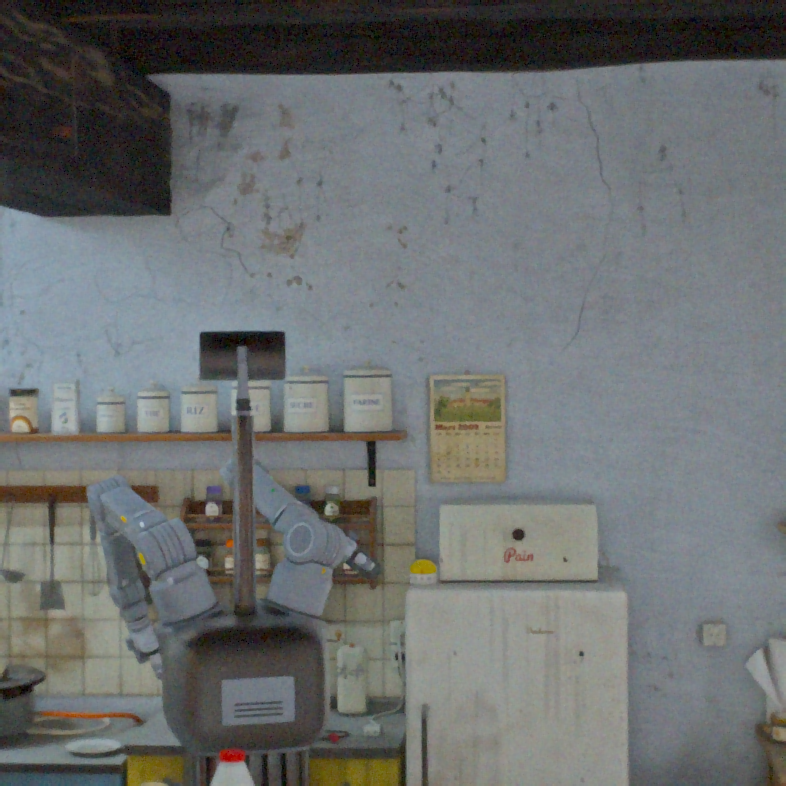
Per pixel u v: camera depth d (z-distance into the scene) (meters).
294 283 5.174
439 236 5.129
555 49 4.807
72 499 5.226
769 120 5.042
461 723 4.547
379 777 4.617
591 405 5.103
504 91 5.103
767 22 4.763
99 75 4.370
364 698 4.985
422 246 5.135
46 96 3.963
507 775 4.540
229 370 4.170
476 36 4.822
